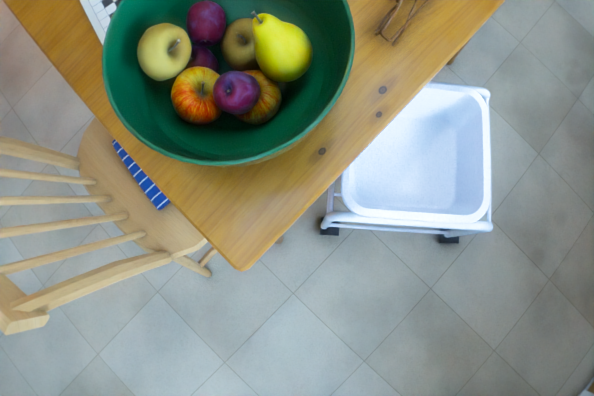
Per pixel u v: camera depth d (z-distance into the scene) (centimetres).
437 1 55.7
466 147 95.9
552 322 118.8
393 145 101.3
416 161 100.6
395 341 118.5
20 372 115.4
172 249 79.1
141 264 65.2
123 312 119.8
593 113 131.7
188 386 115.9
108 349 117.6
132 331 118.8
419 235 124.2
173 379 116.2
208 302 120.6
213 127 50.6
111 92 40.1
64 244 123.5
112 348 117.7
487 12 55.5
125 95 43.3
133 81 46.1
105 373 116.2
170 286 121.4
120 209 80.6
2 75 134.7
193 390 115.7
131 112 42.6
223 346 118.3
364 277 122.0
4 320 33.6
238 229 49.9
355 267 122.5
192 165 51.3
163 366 116.9
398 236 124.2
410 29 54.8
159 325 119.2
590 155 128.8
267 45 41.5
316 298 120.9
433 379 116.2
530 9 139.1
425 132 101.9
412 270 122.3
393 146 101.2
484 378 116.0
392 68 53.7
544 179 127.3
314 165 51.3
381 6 55.4
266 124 50.6
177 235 79.8
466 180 94.5
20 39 137.4
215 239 49.7
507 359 117.0
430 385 115.9
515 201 126.0
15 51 136.5
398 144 101.3
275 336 118.9
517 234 124.1
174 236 79.7
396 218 86.1
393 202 98.8
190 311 120.1
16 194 126.4
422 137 101.7
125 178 82.0
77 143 129.6
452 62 131.9
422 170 100.2
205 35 46.1
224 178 51.0
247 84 41.9
